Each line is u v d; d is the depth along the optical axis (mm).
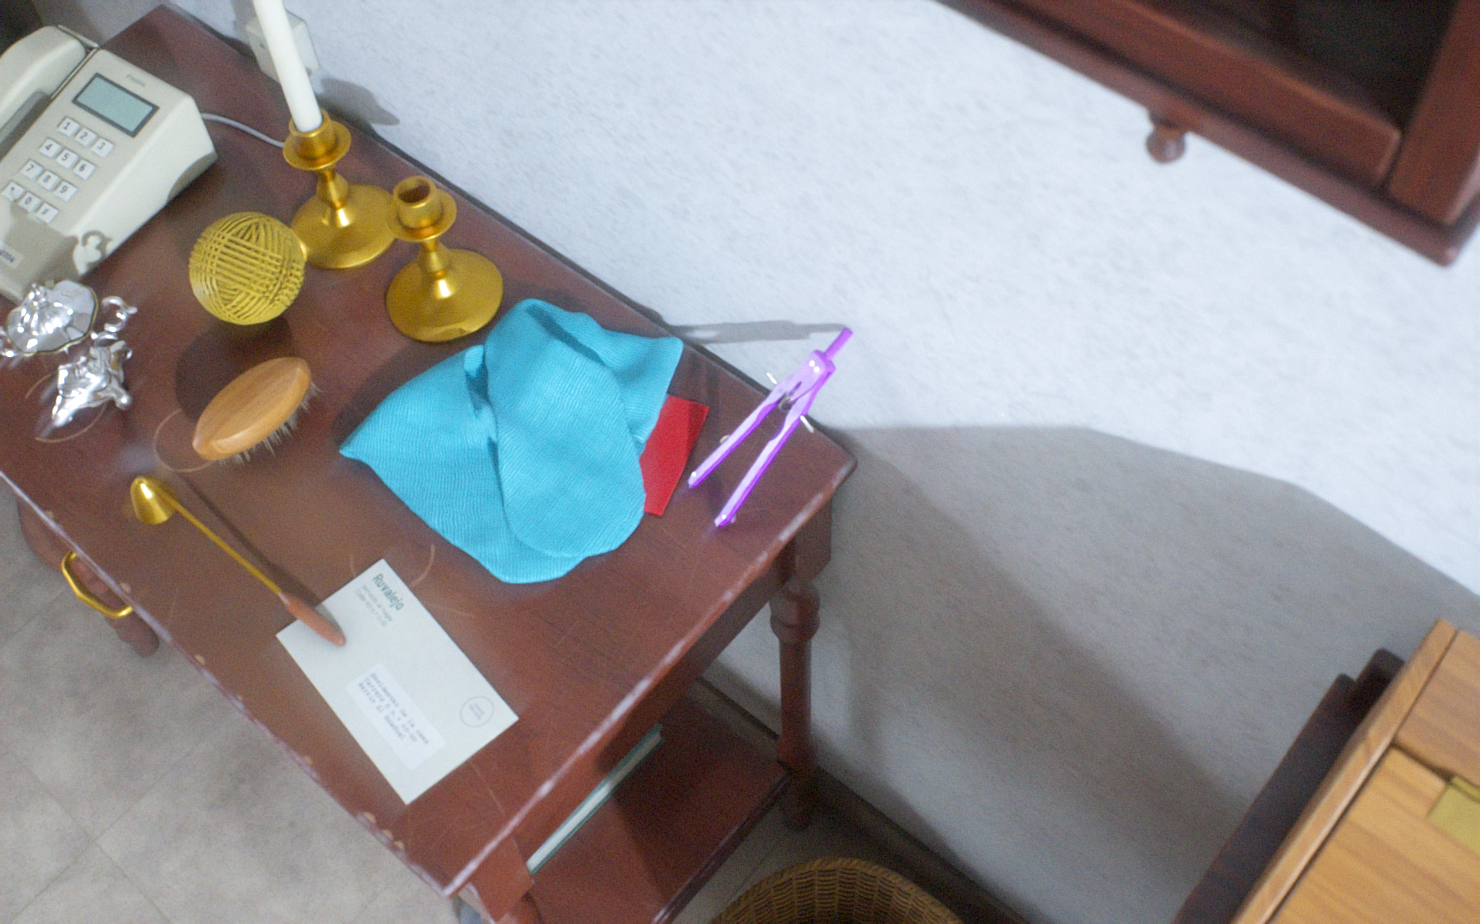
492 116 1173
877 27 807
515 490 1099
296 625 1053
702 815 1524
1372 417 751
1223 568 927
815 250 997
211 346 1196
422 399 1133
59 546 1655
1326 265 705
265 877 1716
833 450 1119
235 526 1102
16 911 1698
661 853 1503
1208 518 903
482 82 1147
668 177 1059
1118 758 1195
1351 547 830
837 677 1481
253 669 1038
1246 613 942
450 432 1129
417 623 1051
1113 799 1251
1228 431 837
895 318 988
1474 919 667
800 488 1102
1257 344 774
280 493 1117
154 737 1817
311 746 1005
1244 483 858
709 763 1554
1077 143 765
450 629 1050
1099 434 922
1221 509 889
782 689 1433
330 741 1006
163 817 1760
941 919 1515
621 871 1495
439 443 1128
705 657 1174
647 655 1033
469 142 1231
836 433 1147
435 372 1142
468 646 1042
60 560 1931
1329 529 833
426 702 1018
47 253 1196
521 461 1106
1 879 1720
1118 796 1241
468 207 1266
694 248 1102
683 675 1157
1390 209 507
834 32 834
